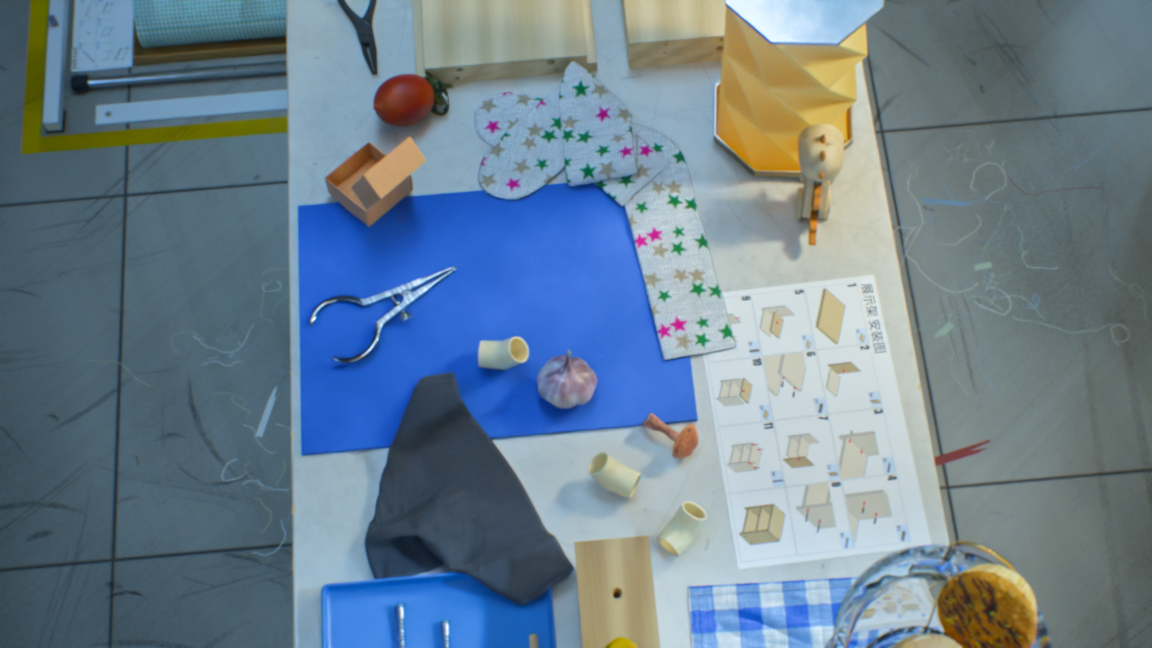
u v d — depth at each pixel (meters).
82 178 2.758
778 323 1.780
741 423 1.734
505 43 1.898
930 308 2.625
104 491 2.530
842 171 1.856
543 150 1.868
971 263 2.656
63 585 2.471
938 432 2.541
